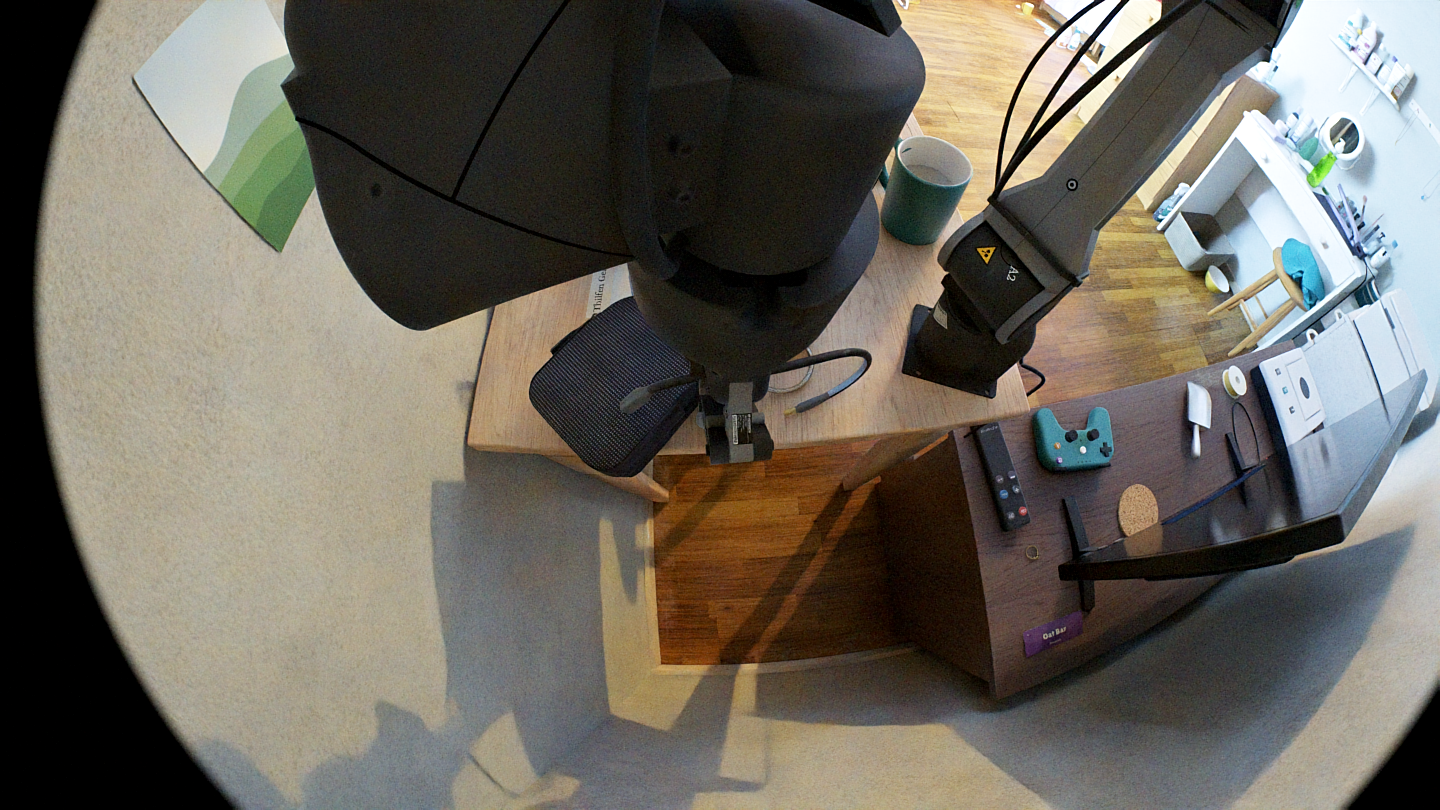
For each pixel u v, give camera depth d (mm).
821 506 991
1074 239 240
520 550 388
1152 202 1630
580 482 599
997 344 330
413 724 137
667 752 358
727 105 63
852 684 614
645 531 888
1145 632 437
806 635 820
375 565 180
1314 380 617
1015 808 168
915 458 796
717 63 57
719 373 143
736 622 830
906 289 441
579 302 414
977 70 2208
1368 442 158
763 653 792
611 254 67
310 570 122
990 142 1807
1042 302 257
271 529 104
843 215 95
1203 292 1430
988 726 345
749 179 77
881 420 367
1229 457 543
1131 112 199
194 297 77
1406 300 373
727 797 258
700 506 975
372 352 226
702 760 343
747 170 75
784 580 891
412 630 190
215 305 92
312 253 170
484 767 176
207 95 66
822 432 359
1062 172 240
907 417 369
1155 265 1486
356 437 197
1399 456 272
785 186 78
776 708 527
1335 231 684
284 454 130
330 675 96
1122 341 1276
